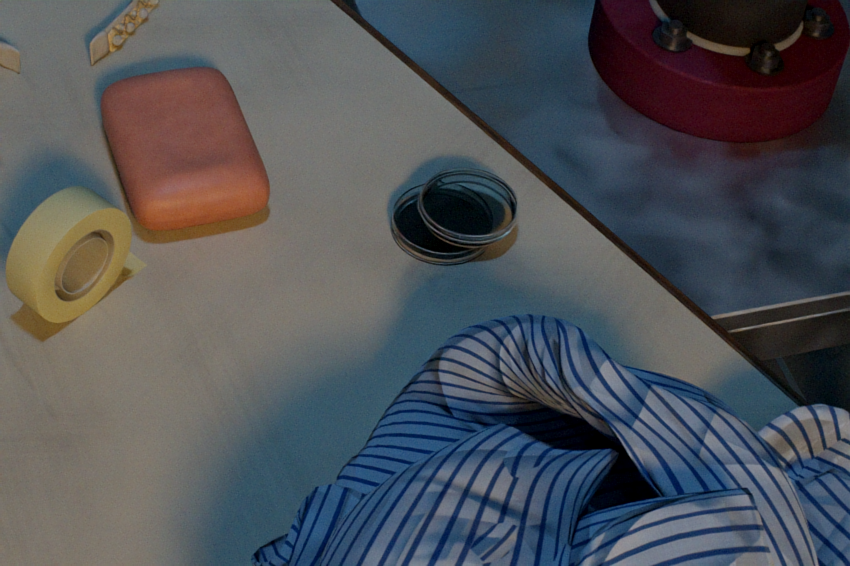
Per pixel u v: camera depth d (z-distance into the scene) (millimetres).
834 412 660
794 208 1018
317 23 855
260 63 828
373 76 830
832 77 1054
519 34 1108
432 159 792
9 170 758
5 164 761
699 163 1037
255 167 739
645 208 1003
